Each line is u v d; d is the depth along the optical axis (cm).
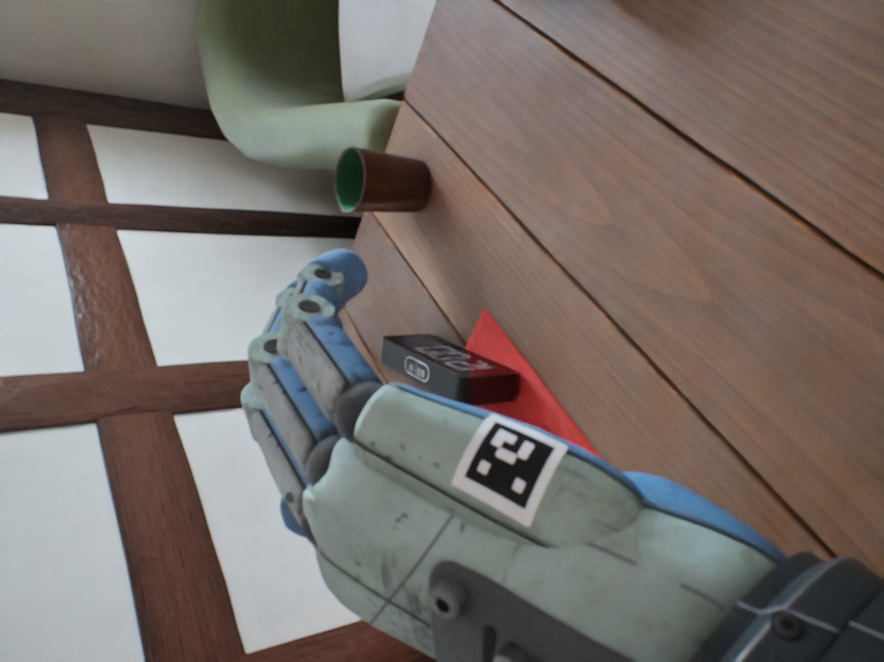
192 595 78.9
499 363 70.3
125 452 90.4
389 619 14.2
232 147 168.7
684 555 10.7
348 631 82.1
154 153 153.2
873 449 41.9
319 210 159.8
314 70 153.1
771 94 46.4
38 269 111.8
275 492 94.4
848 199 42.6
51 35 152.8
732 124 48.8
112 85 165.2
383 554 12.9
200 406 100.9
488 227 71.6
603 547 11.0
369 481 12.9
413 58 117.3
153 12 158.9
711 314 50.6
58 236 119.5
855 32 42.0
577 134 60.9
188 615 77.0
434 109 78.9
